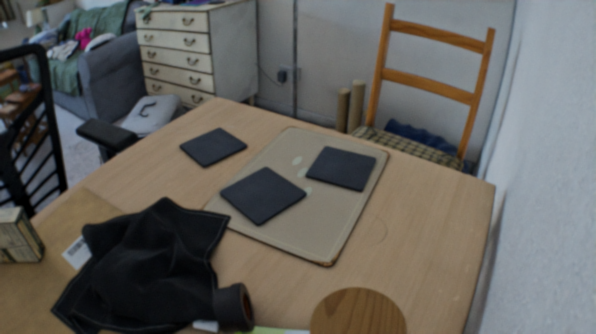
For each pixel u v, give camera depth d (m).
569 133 0.257
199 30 1.748
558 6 0.359
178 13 1.760
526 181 0.413
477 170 1.665
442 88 1.096
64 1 2.971
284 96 2.290
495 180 0.779
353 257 0.447
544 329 0.170
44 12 3.029
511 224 0.425
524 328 0.209
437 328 0.357
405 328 0.261
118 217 0.478
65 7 3.031
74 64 2.139
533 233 0.297
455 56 1.573
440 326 0.359
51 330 0.306
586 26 0.230
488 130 1.657
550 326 0.162
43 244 0.407
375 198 0.544
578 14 0.258
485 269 0.495
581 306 0.133
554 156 0.298
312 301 0.392
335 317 0.271
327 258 0.441
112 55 2.014
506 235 0.433
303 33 1.962
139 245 0.426
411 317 0.372
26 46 0.669
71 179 1.744
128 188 0.549
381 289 0.406
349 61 1.909
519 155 0.530
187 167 0.601
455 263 0.435
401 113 1.910
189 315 0.353
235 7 1.837
